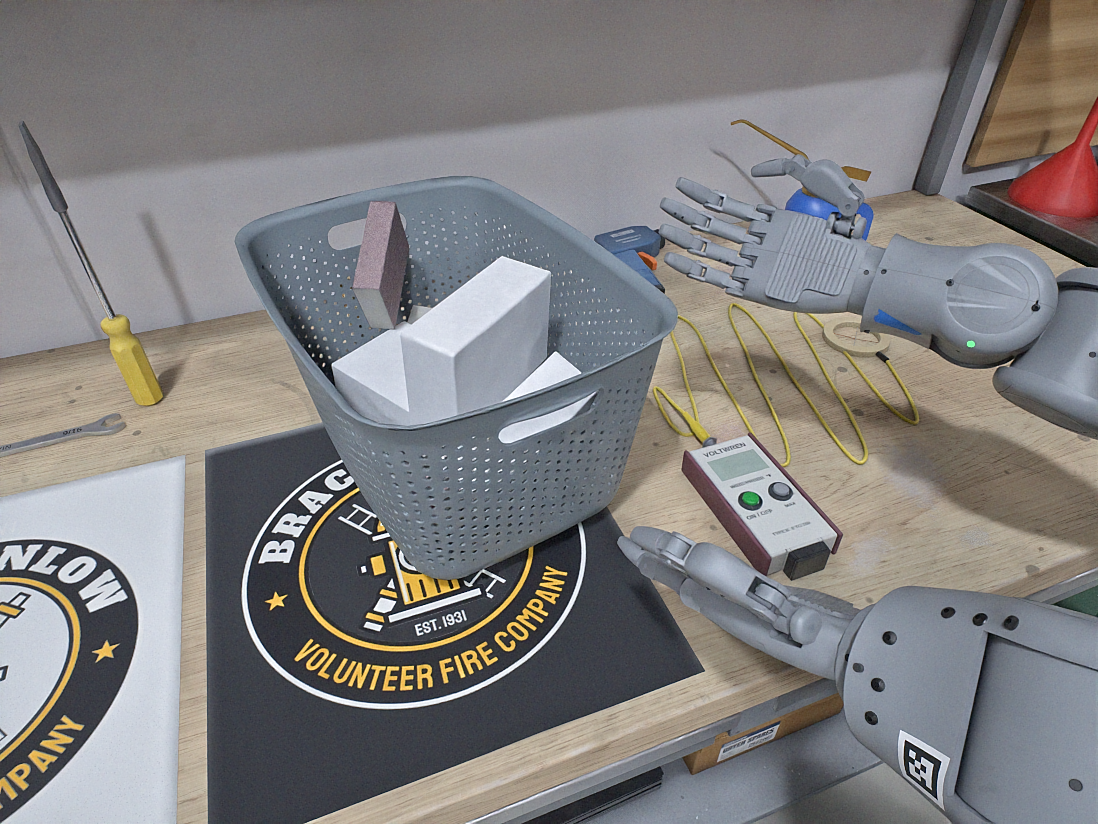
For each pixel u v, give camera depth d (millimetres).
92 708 520
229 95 800
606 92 956
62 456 730
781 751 1188
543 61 902
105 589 602
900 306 515
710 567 347
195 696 528
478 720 511
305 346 732
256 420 773
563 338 695
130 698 526
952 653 292
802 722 1197
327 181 894
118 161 799
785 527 616
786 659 359
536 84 916
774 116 1074
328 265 719
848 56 1058
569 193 1026
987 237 1105
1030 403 496
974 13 1072
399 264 705
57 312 871
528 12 861
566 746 497
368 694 527
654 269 1008
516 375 631
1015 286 475
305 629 571
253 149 842
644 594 595
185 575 613
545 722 509
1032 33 1121
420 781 480
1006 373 497
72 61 731
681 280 1006
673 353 867
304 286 712
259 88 806
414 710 518
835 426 760
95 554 631
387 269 663
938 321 497
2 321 855
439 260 780
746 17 964
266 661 549
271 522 659
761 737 1167
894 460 719
